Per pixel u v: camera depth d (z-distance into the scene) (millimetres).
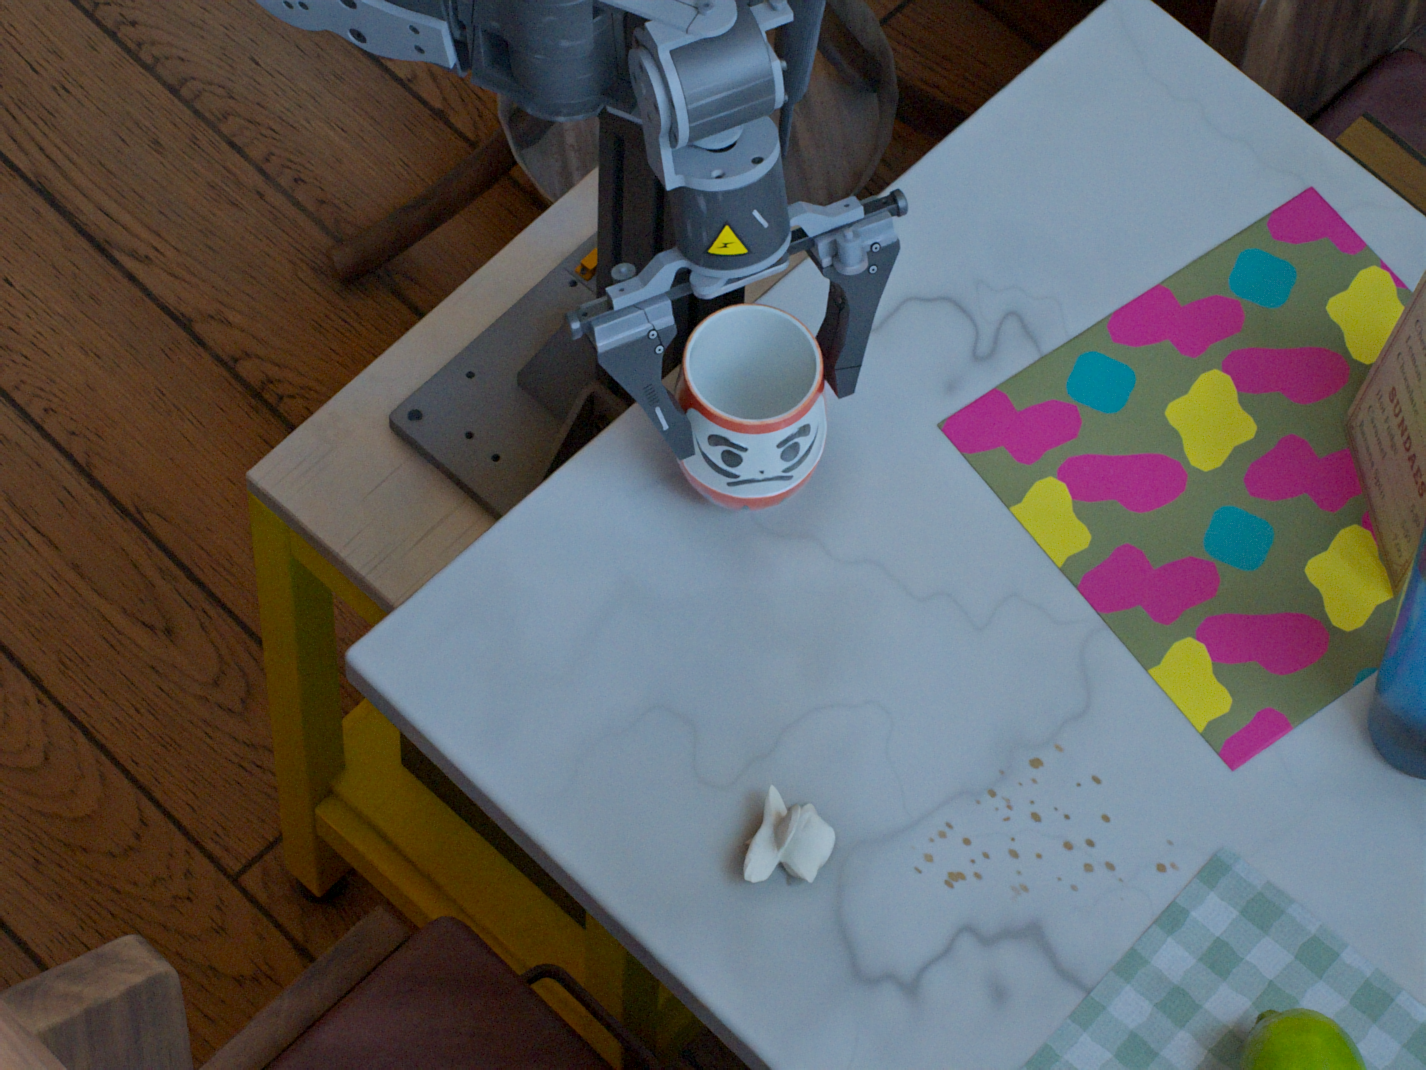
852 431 2098
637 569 2049
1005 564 2059
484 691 2008
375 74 3175
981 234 2168
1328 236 2174
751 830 1973
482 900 2628
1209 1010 1930
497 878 2637
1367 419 2080
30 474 2967
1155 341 2134
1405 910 1963
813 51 2886
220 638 2900
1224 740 2008
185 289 3060
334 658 2567
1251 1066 1869
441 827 2655
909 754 1998
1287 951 1948
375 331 3046
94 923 2777
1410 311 2030
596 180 2529
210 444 2987
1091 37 2242
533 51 1902
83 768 2840
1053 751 2002
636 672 2017
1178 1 3027
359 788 2668
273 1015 2256
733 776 1988
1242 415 2111
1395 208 2187
